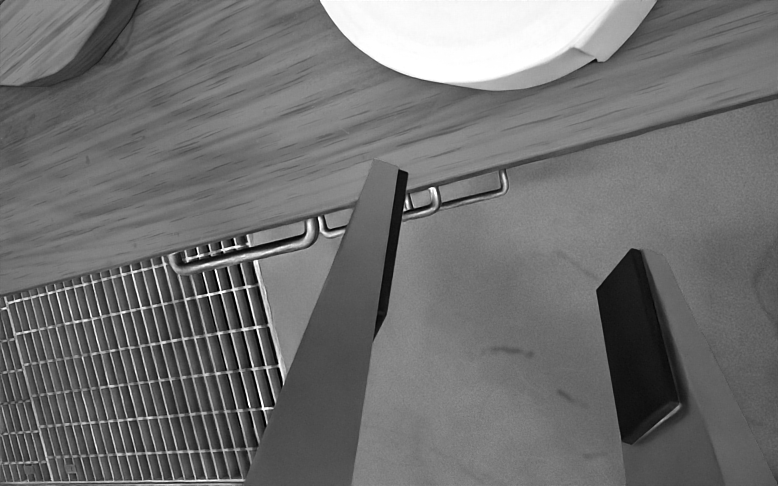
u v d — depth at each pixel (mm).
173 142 414
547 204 1198
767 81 259
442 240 1307
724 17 263
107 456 1902
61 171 468
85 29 407
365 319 80
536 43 246
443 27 262
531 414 1267
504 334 1272
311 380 70
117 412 1860
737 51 263
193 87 400
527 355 1255
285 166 375
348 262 87
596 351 1192
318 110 360
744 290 1065
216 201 403
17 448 2141
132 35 418
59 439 2002
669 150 1090
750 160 1037
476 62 258
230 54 383
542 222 1207
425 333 1353
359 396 71
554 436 1251
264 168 382
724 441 84
